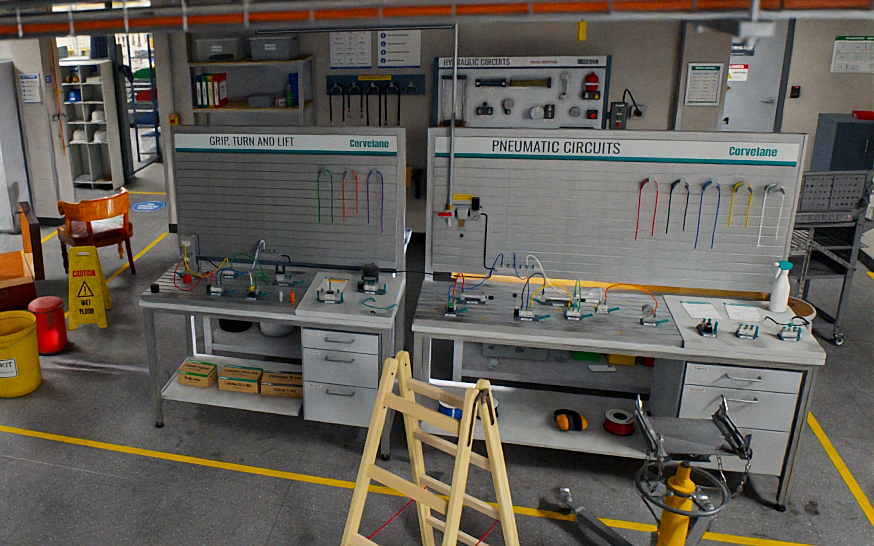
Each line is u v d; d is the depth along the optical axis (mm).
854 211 4535
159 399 4410
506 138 3836
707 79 5864
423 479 3061
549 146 3780
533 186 3855
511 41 6369
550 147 3780
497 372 4405
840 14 870
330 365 3959
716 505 3503
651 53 6045
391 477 2661
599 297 3811
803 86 7725
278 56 6692
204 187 4466
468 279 4290
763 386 3278
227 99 7240
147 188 9670
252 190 4373
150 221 8329
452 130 3849
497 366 4471
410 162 6980
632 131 3648
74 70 9664
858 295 5512
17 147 8126
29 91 7920
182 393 4441
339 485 3857
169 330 5704
